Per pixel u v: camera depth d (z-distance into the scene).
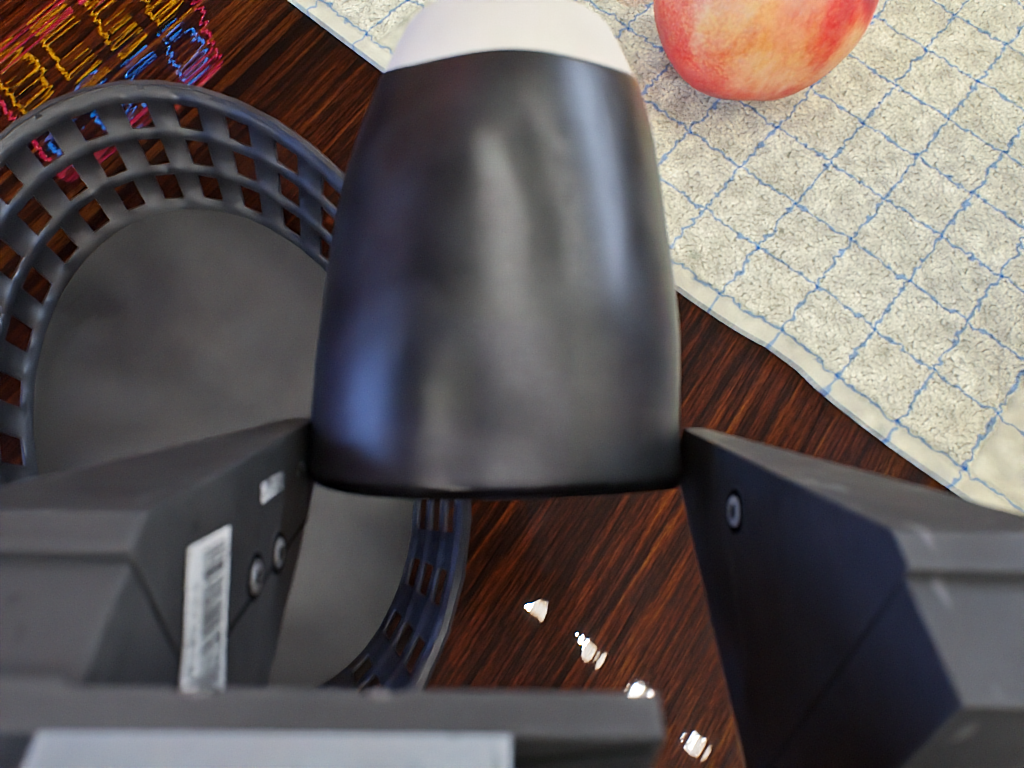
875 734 0.091
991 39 0.394
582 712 0.069
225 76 0.365
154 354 0.314
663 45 0.350
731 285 0.337
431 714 0.068
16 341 0.314
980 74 0.386
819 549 0.105
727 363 0.329
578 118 0.147
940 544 0.086
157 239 0.332
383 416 0.140
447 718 0.068
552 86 0.147
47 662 0.074
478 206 0.141
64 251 0.329
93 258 0.327
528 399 0.137
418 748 0.066
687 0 0.314
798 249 0.345
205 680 0.104
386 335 0.141
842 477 0.120
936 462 0.315
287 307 0.325
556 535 0.300
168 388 0.310
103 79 0.360
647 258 0.152
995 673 0.078
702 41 0.319
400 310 0.141
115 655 0.079
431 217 0.142
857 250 0.347
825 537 0.104
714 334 0.333
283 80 0.366
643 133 0.161
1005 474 0.315
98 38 0.368
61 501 0.088
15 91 0.355
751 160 0.361
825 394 0.325
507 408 0.136
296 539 0.156
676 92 0.372
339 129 0.358
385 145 0.151
